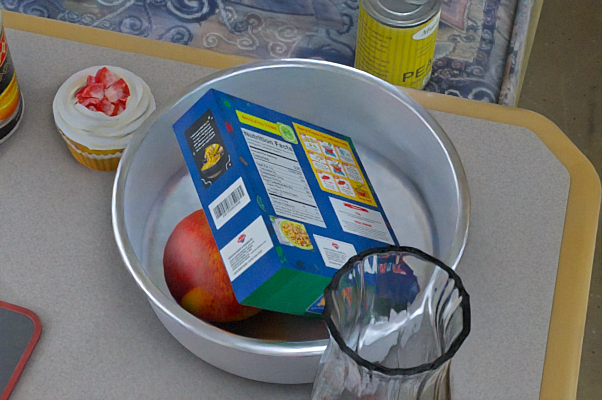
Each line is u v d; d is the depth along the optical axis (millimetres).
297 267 725
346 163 846
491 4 1331
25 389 802
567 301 843
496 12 1328
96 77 873
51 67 941
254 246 732
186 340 797
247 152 764
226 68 857
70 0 1319
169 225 867
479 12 1325
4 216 871
